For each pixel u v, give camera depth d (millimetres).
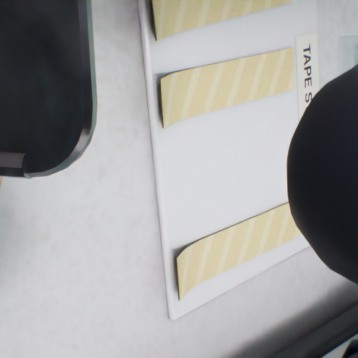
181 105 320
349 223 62
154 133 315
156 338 339
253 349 389
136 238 322
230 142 347
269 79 358
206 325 361
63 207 293
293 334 411
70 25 80
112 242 313
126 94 306
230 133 346
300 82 376
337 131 63
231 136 347
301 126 68
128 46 303
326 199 64
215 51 332
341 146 63
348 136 62
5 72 84
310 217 66
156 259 331
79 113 82
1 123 86
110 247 312
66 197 293
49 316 296
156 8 297
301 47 372
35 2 81
